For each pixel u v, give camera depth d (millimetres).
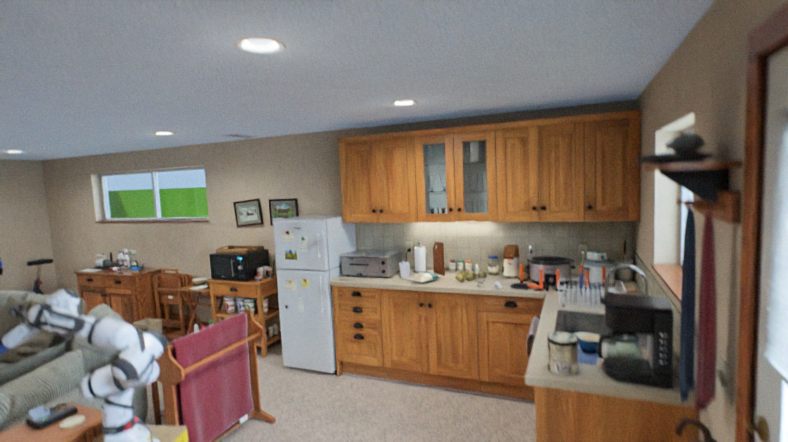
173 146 5304
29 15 1306
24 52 1635
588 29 1670
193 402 2729
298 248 3997
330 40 1660
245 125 3808
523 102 3277
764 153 1078
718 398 1429
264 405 3548
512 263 3648
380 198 3958
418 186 3802
